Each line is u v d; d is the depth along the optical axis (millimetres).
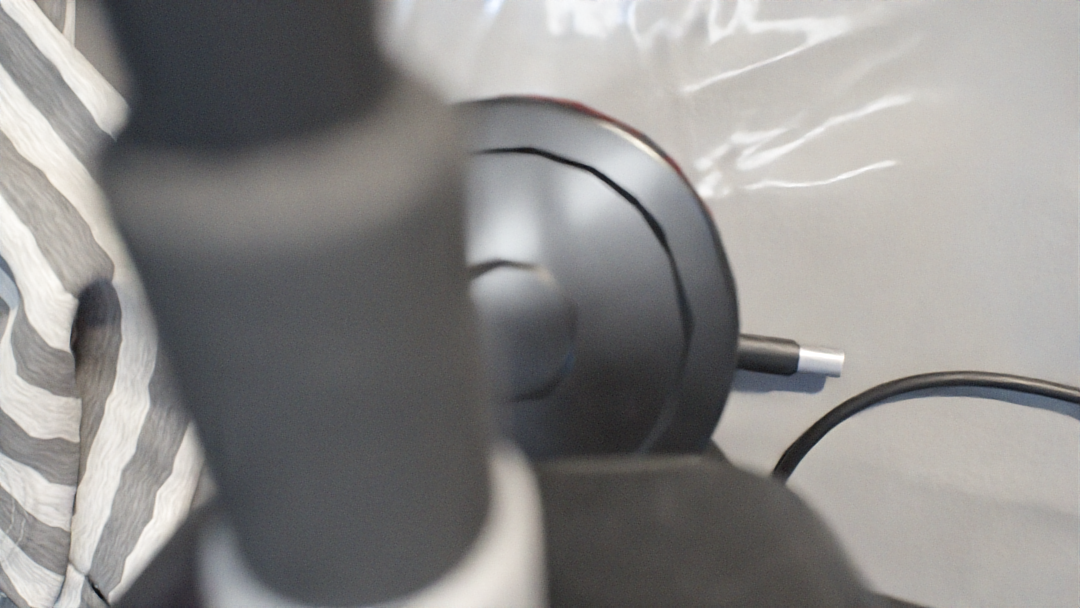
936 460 265
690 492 54
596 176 127
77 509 314
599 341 130
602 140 126
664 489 55
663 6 249
